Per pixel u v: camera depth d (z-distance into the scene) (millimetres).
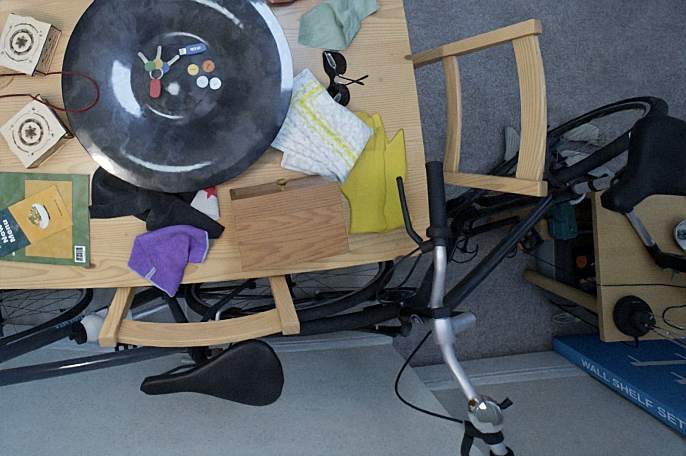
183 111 816
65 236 814
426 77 1604
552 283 1355
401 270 1517
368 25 868
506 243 825
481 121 1583
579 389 1254
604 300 1069
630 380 1183
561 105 1590
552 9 1639
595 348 1369
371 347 1332
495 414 492
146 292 1188
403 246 815
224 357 660
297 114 814
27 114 793
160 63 821
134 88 821
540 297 1497
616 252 1086
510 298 1499
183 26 831
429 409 962
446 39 1622
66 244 812
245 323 695
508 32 775
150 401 1062
